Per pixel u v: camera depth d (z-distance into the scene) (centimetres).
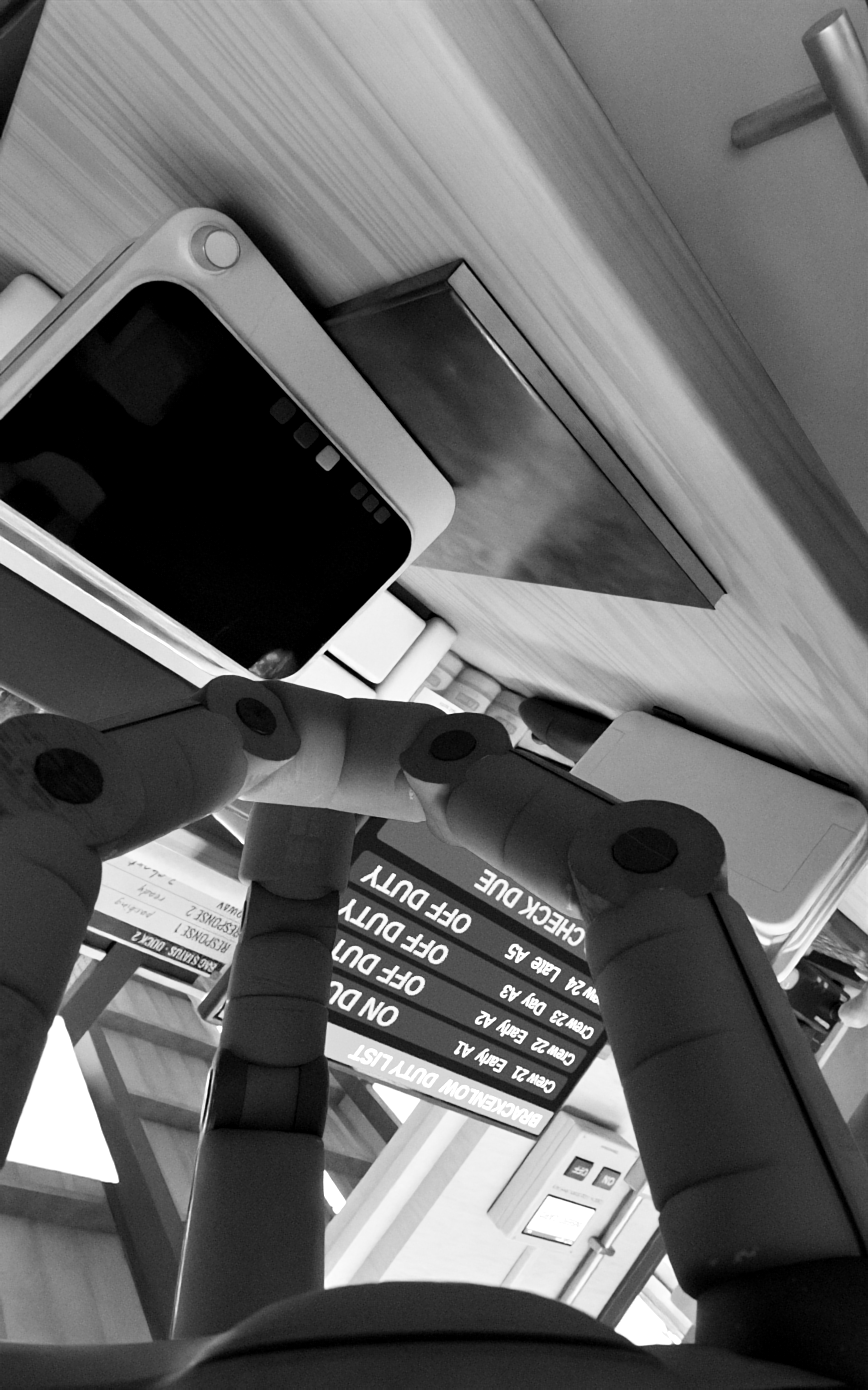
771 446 26.1
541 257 22.3
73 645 50.1
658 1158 9.4
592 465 28.7
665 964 10.6
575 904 12.9
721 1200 8.6
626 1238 163.3
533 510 34.7
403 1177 135.3
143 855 100.0
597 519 32.2
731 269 29.0
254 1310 13.0
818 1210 8.3
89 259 39.3
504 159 20.0
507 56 18.9
